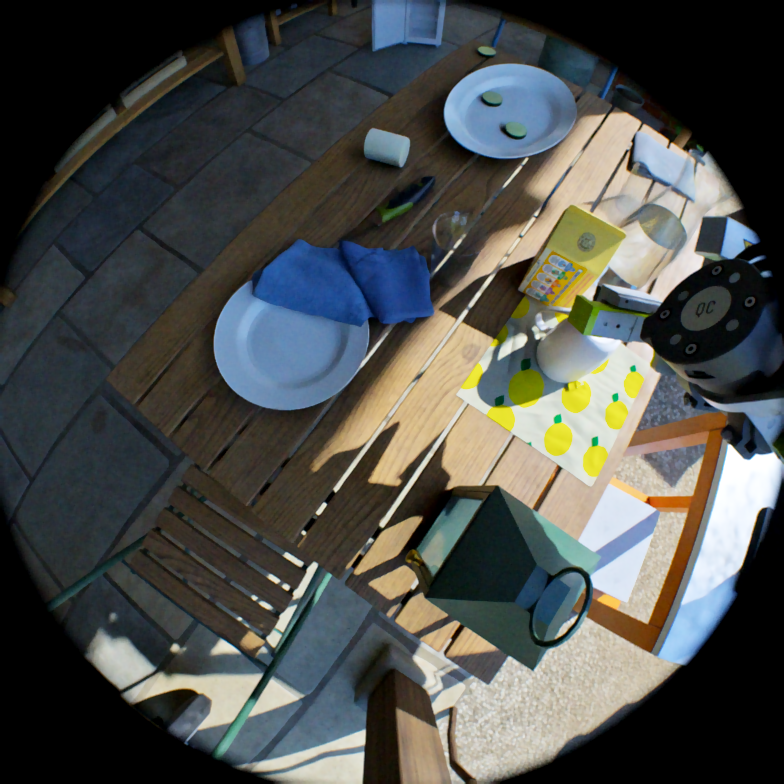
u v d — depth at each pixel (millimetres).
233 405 482
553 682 995
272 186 1473
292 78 1688
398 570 430
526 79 656
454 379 495
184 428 472
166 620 1028
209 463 461
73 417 1197
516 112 639
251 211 1436
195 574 657
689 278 164
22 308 1318
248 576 659
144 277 1350
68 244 1402
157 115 1628
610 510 898
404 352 505
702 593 403
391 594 422
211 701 886
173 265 1365
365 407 483
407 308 499
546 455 468
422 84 664
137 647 998
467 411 484
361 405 484
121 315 1305
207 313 518
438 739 701
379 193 580
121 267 1364
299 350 499
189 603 642
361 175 590
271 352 497
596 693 979
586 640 1028
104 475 1144
